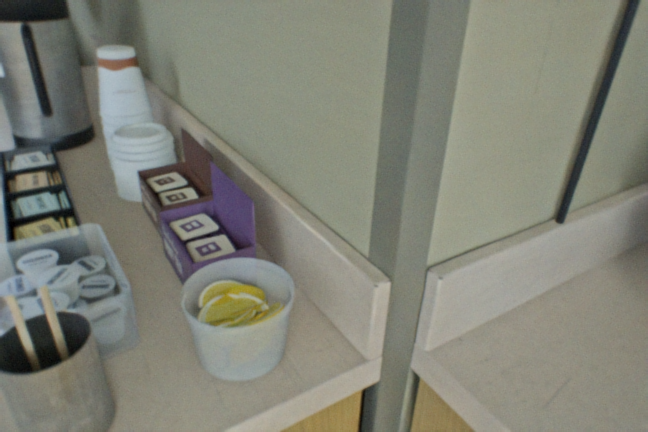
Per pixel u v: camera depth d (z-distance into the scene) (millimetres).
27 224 637
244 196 543
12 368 381
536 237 529
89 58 1874
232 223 599
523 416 438
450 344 516
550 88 456
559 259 583
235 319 456
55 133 928
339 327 524
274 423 446
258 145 651
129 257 638
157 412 427
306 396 456
